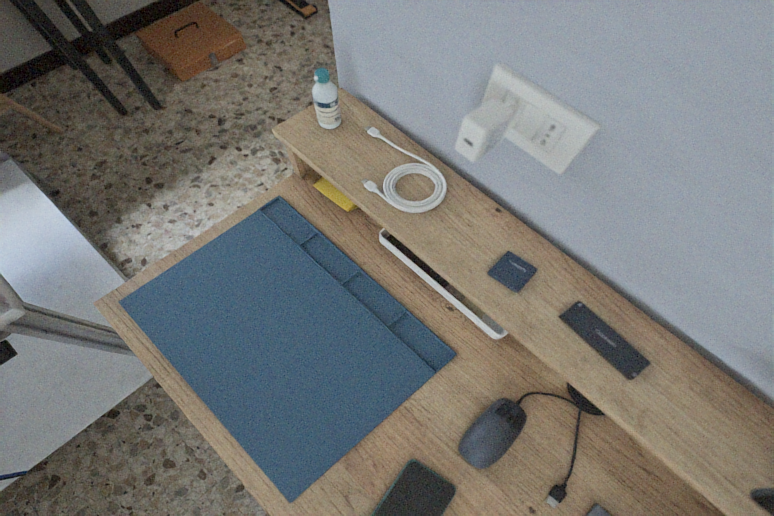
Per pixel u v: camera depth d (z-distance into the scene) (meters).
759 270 0.359
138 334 0.604
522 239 0.530
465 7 0.382
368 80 0.587
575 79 0.354
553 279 0.509
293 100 1.730
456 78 0.457
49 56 1.729
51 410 1.031
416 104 0.546
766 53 0.250
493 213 0.544
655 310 0.498
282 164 1.603
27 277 1.168
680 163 0.340
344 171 0.567
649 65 0.303
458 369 0.590
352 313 0.618
